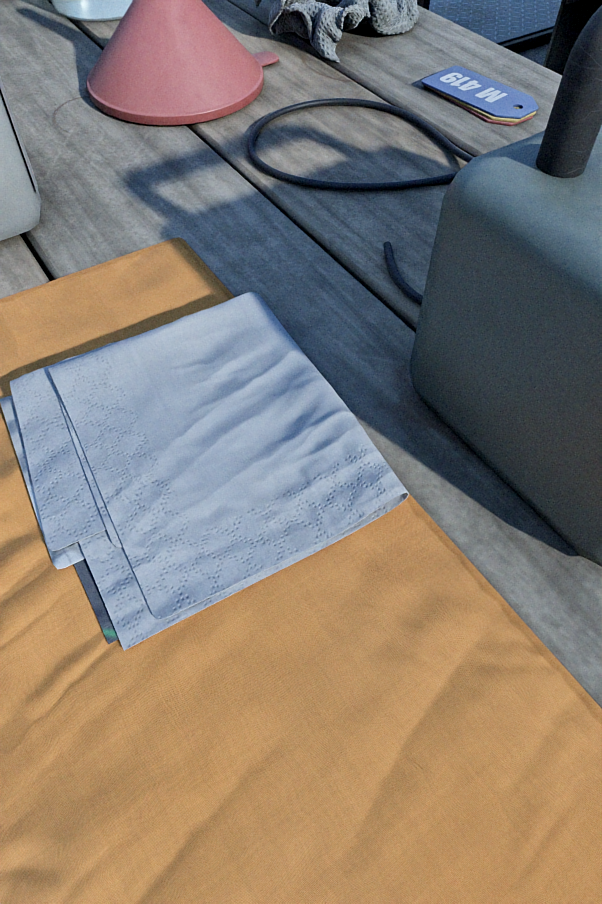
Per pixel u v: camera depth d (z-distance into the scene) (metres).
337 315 0.347
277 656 0.233
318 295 0.357
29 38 0.573
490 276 0.221
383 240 0.389
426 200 0.415
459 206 0.221
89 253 0.380
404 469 0.284
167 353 0.309
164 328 0.312
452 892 0.190
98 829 0.200
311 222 0.400
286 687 0.226
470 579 0.251
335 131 0.471
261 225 0.398
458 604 0.244
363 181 0.429
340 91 0.510
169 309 0.348
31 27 0.589
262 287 0.361
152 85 0.463
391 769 0.210
